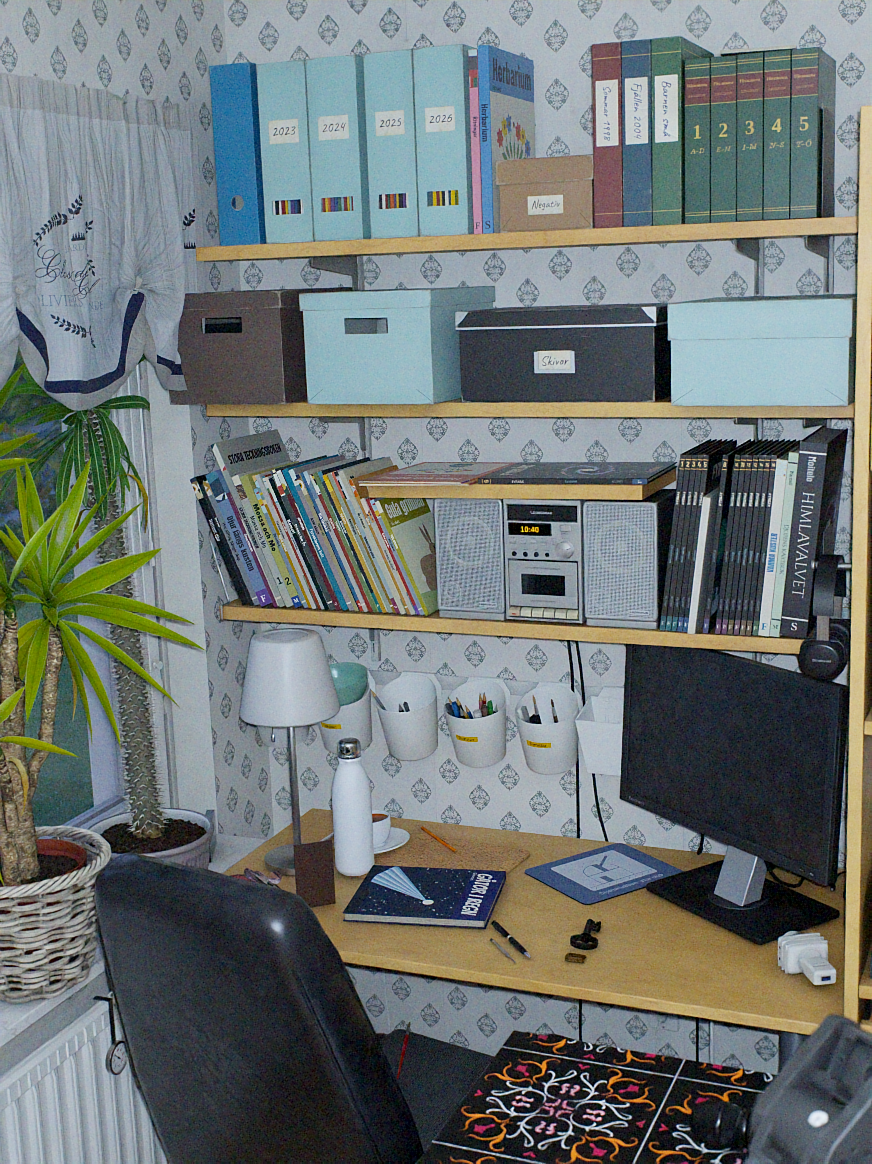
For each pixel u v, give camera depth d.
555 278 2.806
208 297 2.734
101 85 2.599
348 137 2.617
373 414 2.696
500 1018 3.165
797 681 2.381
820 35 2.547
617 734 2.824
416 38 2.818
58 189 2.426
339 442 3.045
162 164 2.679
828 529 2.539
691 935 2.514
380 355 2.635
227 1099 2.155
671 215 2.434
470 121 2.532
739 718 2.504
